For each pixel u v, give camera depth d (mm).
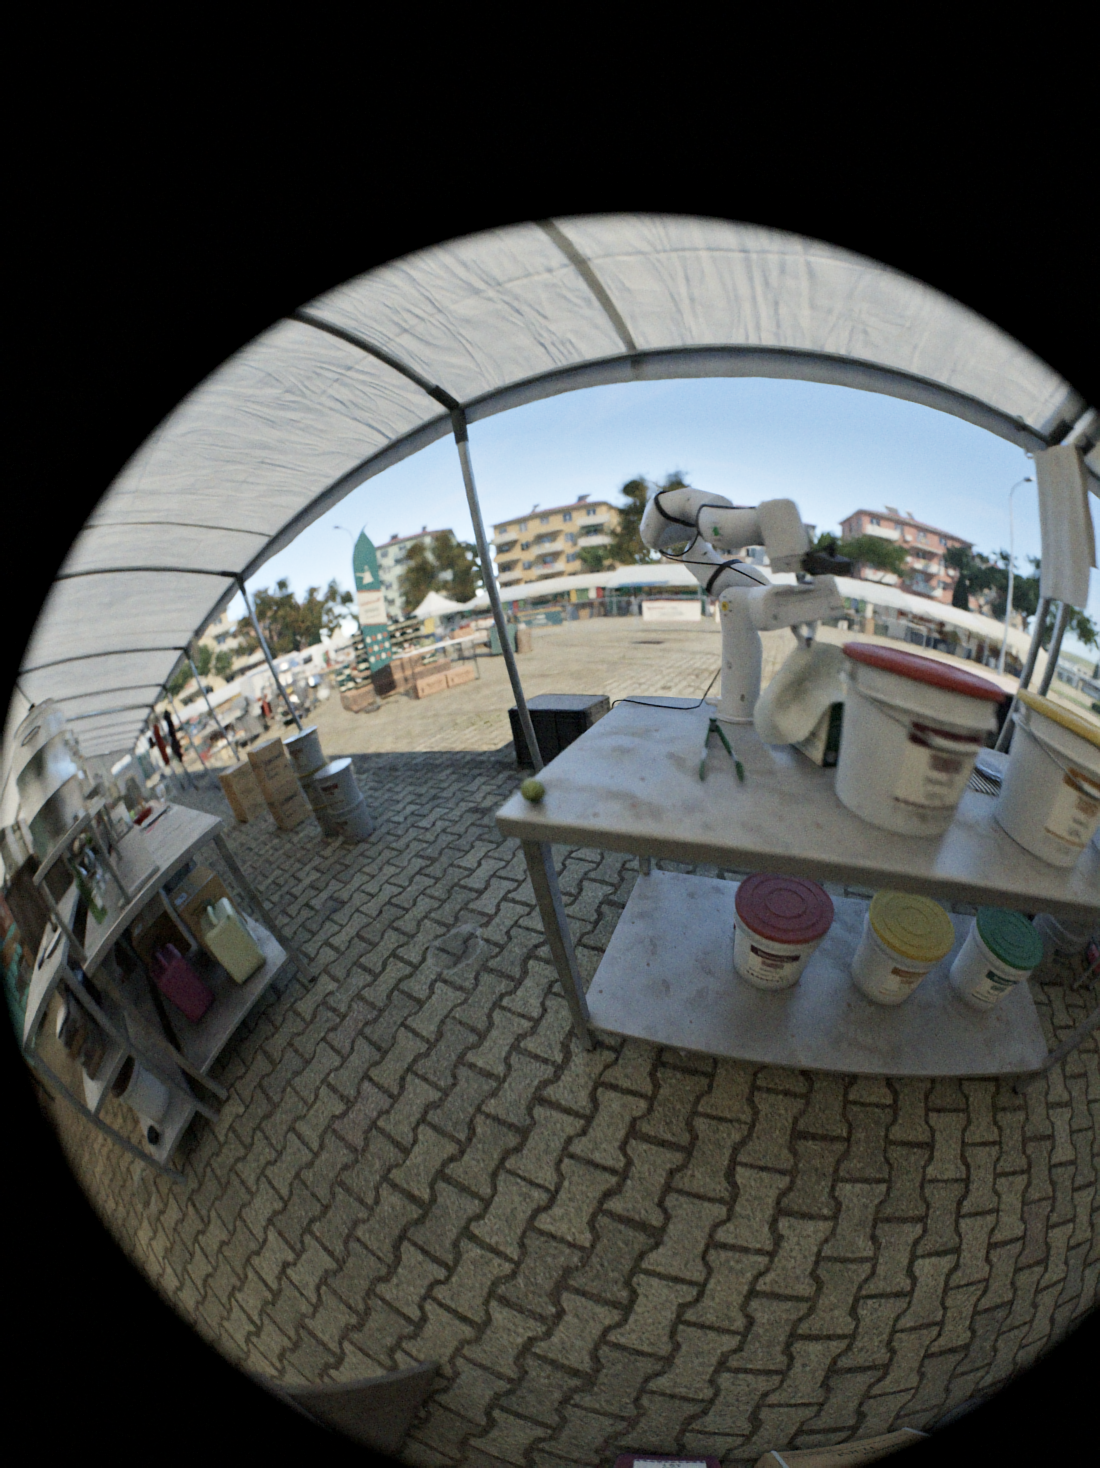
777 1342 366
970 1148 640
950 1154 652
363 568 4162
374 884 1737
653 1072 1019
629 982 1060
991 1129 657
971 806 554
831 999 958
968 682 321
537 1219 679
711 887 1352
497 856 1870
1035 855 429
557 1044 1095
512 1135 863
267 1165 611
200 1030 773
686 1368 339
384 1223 596
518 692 1494
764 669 5448
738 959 1028
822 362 352
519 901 1612
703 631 10558
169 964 697
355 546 3852
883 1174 675
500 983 1278
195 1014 777
